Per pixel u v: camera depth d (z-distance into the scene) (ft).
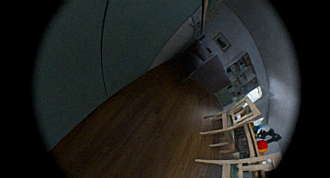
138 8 0.333
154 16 0.538
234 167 0.732
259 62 3.479
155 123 1.931
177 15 0.735
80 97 0.454
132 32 0.558
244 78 5.564
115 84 1.128
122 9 0.256
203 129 3.077
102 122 1.081
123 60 0.847
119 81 1.192
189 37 2.420
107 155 0.739
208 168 1.718
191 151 1.959
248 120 1.195
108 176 0.442
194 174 1.322
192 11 0.792
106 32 0.326
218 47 5.931
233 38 4.351
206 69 2.395
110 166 0.618
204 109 4.181
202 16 1.152
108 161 0.667
